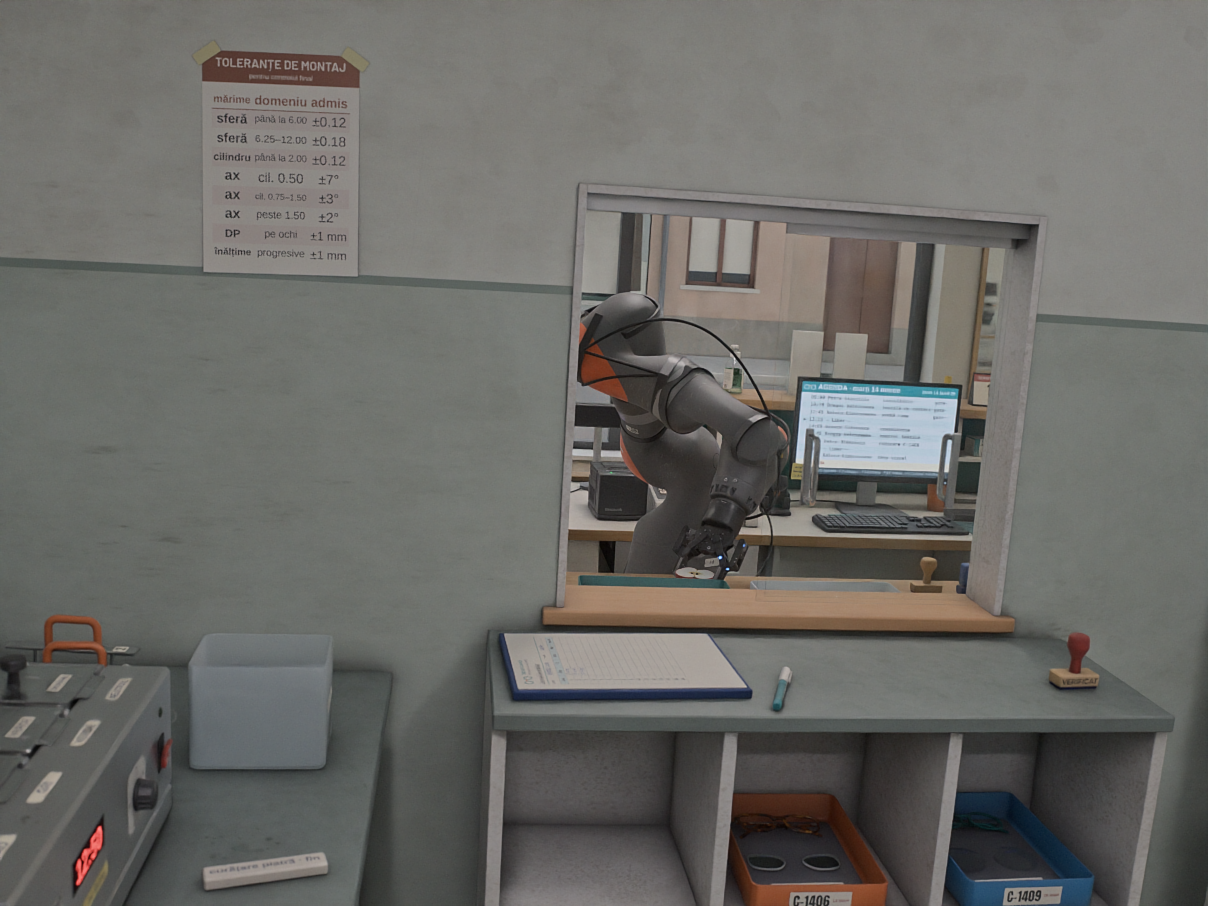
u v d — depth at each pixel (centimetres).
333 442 169.0
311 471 169.4
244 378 166.0
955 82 170.3
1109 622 188.6
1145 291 179.3
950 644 179.9
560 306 169.4
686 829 169.6
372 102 161.4
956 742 153.0
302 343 166.0
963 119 171.4
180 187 160.4
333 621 173.6
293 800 133.5
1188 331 181.3
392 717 177.3
